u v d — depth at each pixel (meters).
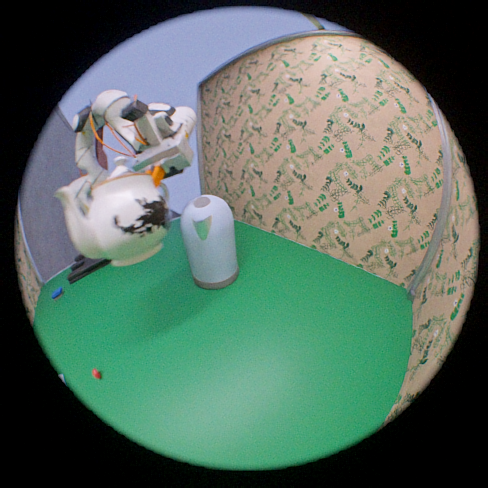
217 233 0.325
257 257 0.525
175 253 0.556
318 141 0.379
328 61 0.155
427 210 0.178
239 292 0.383
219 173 0.810
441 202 0.118
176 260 0.514
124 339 0.209
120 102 0.172
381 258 0.353
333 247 0.490
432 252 0.172
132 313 0.285
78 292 0.276
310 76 0.247
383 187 0.286
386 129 0.192
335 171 0.386
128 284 0.380
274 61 0.271
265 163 0.569
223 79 0.471
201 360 0.212
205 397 0.140
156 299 0.344
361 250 0.407
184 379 0.167
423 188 0.170
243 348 0.242
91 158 0.293
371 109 0.190
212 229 0.316
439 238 0.141
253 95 0.438
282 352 0.228
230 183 0.774
